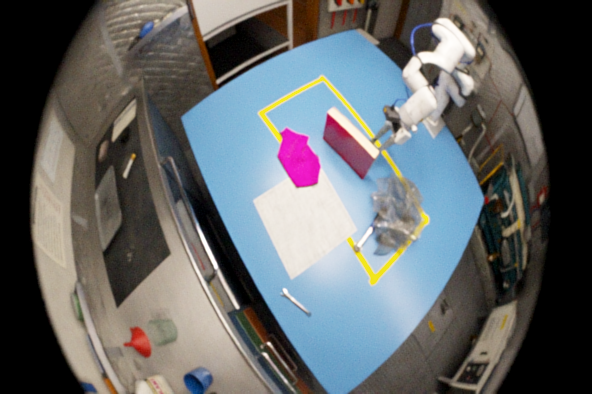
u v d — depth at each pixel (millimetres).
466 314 1210
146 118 746
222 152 842
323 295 685
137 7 422
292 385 681
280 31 2193
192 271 581
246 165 822
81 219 556
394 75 978
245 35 1856
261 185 797
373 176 801
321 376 599
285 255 725
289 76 956
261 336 831
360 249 706
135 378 427
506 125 761
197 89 1323
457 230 726
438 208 758
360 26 1779
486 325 831
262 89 934
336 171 808
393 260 708
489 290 1101
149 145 716
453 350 1115
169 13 647
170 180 916
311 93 921
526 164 484
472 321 1165
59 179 314
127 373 394
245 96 924
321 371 605
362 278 696
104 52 439
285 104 903
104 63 505
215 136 866
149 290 558
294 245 734
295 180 784
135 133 740
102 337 370
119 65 646
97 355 211
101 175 692
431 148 842
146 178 670
